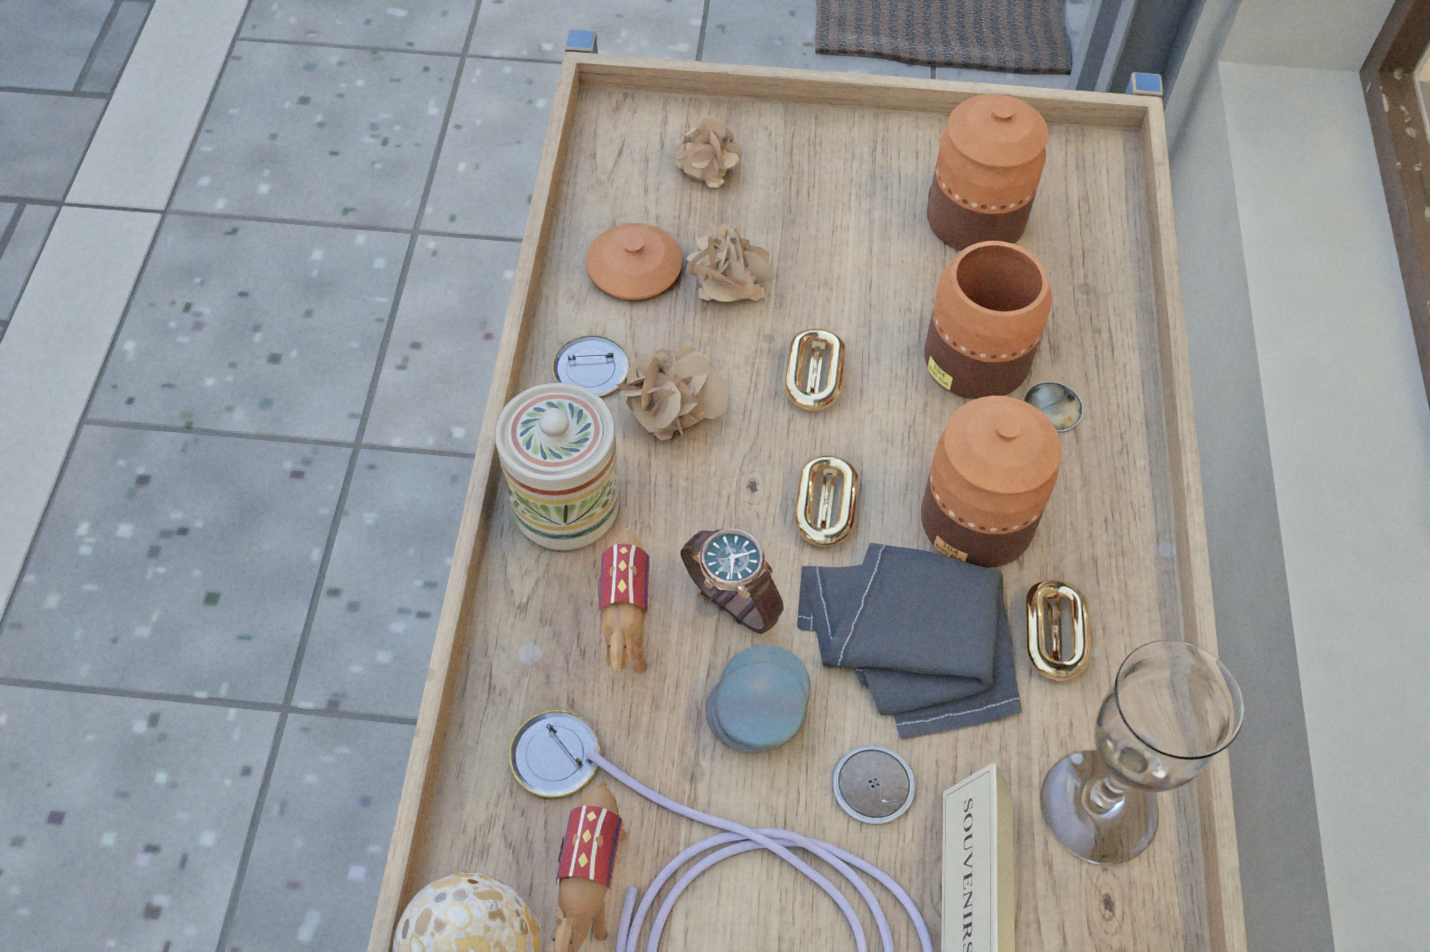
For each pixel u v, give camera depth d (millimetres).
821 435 1020
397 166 2280
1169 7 1785
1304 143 1708
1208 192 1774
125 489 1954
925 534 978
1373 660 1348
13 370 2058
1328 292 1586
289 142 2304
